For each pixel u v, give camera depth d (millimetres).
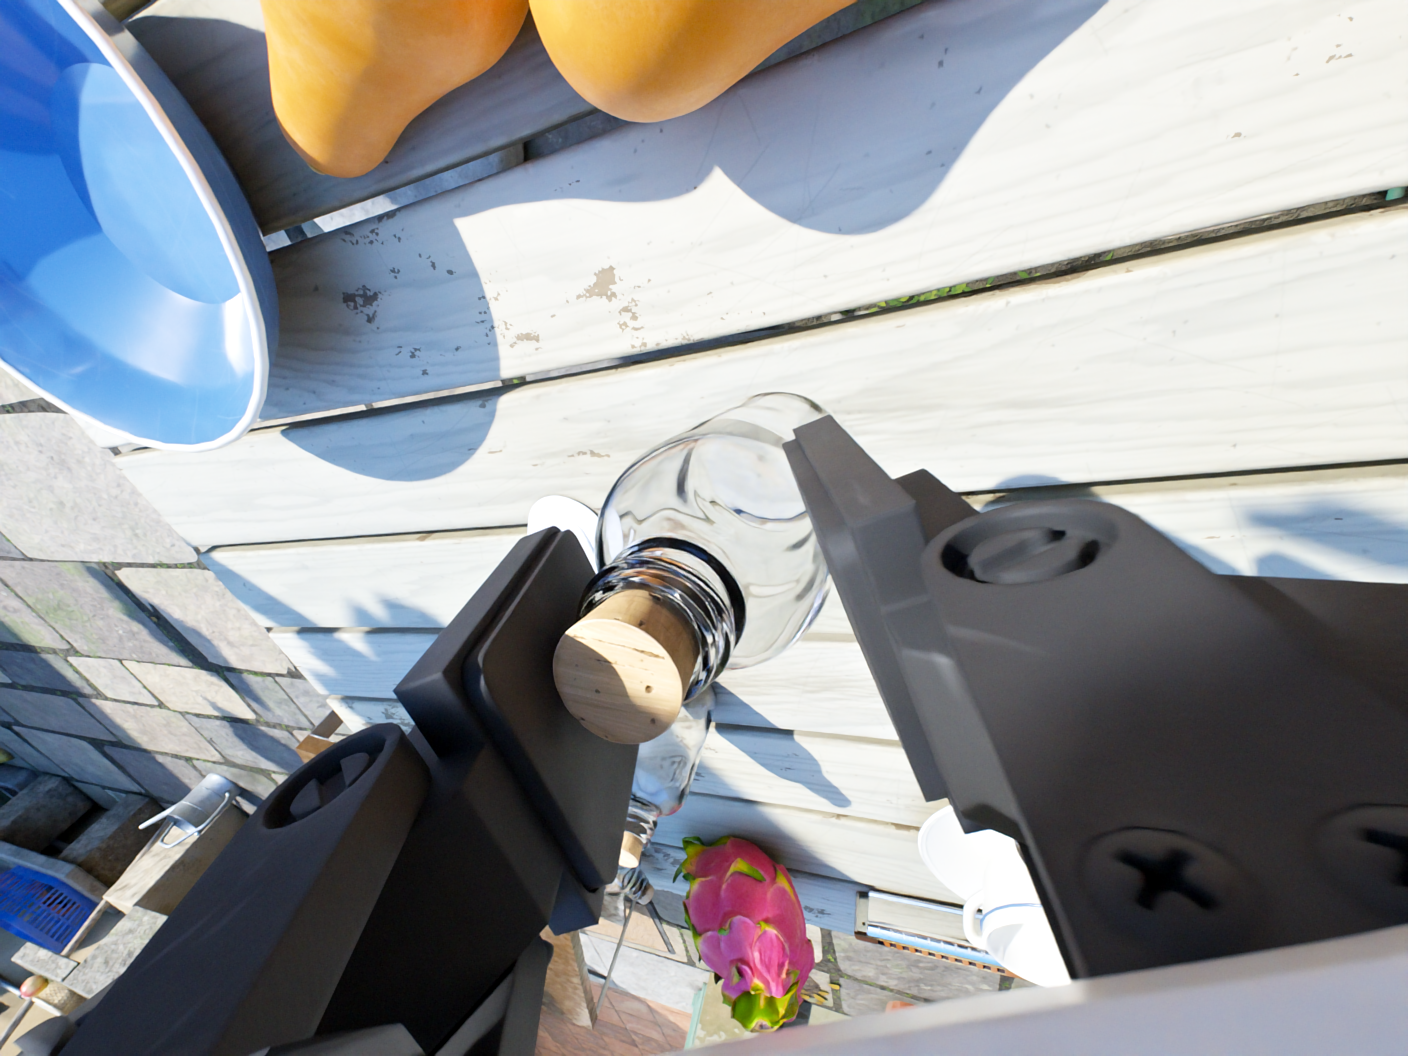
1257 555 218
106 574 2155
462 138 219
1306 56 150
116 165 265
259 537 410
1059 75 164
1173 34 154
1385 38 144
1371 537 204
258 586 448
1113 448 211
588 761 68
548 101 204
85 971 2618
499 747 57
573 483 296
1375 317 173
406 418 306
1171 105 161
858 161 186
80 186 278
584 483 294
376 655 456
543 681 65
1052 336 197
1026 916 289
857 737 347
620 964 2891
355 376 300
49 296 290
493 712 56
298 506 377
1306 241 168
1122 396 201
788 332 232
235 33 224
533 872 56
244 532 412
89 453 1744
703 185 203
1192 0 150
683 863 457
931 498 63
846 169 188
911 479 69
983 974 1873
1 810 3832
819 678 322
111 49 182
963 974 1912
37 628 2631
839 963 2149
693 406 250
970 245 190
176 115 198
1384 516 200
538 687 64
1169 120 163
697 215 208
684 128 195
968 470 230
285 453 351
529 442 290
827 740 352
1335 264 169
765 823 422
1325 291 173
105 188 274
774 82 182
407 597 399
